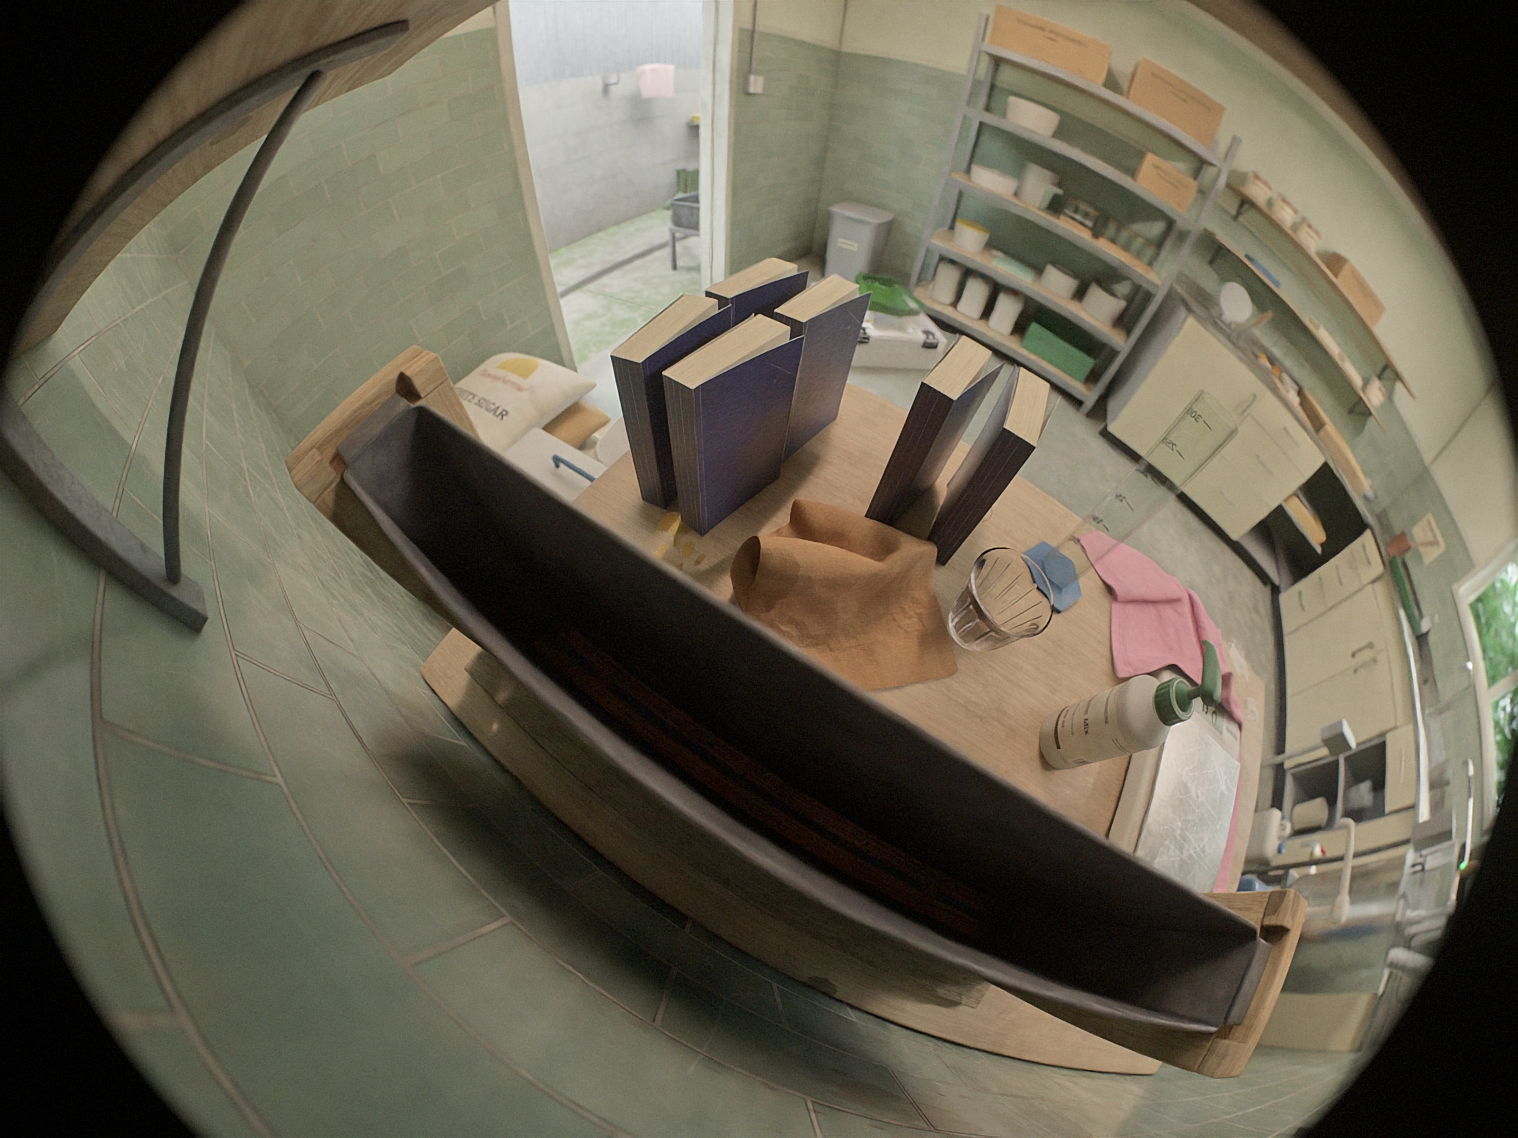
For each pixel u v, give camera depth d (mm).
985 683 373
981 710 361
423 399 162
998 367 317
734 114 1185
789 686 130
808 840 274
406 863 113
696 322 316
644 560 121
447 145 575
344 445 138
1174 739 298
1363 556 691
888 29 926
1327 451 775
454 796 202
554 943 139
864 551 384
